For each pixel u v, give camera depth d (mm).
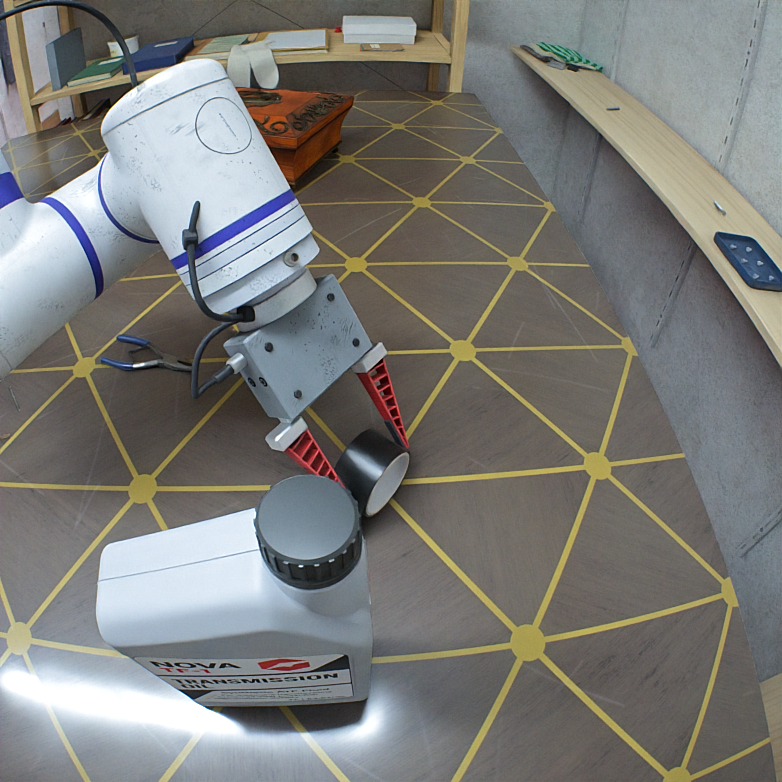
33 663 366
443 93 1267
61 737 324
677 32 1016
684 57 1021
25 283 329
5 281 317
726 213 841
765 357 920
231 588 211
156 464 520
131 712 353
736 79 853
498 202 877
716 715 346
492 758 344
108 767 315
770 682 679
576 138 1762
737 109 864
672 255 1261
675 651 395
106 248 382
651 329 1404
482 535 482
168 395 580
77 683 362
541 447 548
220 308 364
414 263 748
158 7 1393
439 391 595
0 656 362
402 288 710
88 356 617
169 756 332
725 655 385
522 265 757
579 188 1799
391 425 475
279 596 211
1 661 359
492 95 1752
